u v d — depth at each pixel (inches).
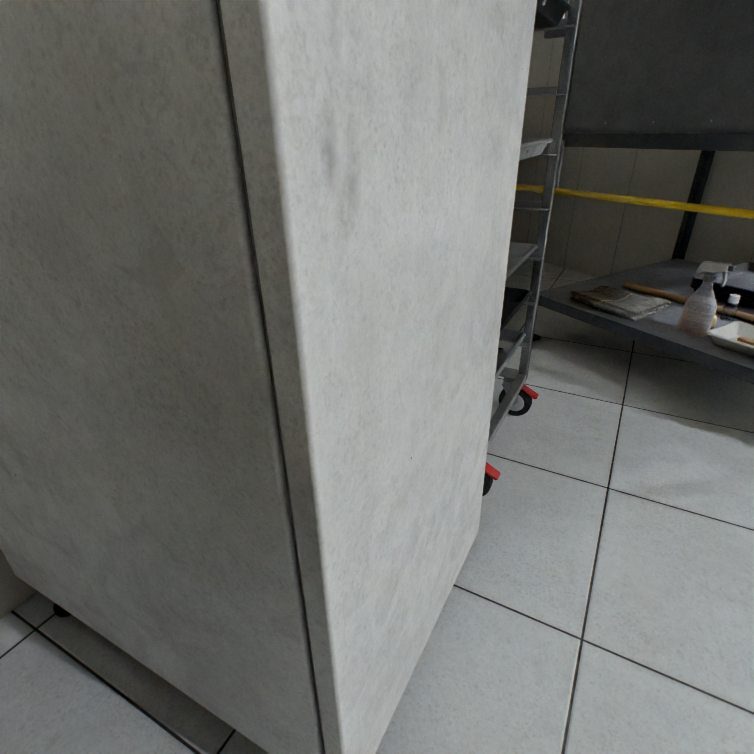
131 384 15.67
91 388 17.11
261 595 17.57
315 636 16.90
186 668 25.15
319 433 12.78
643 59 53.56
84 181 12.45
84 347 16.11
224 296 11.76
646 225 97.94
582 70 59.94
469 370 24.86
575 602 36.25
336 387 13.06
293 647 18.10
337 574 15.70
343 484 14.69
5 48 11.75
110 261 13.38
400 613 23.04
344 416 13.82
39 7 10.67
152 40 9.60
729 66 47.05
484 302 24.64
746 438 54.21
